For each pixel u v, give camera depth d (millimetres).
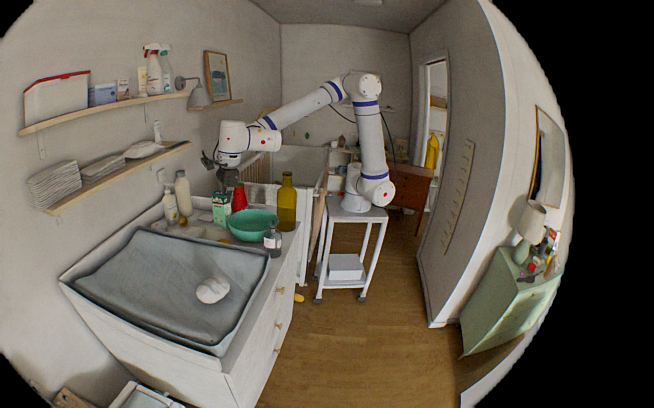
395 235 2701
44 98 465
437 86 2665
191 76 1427
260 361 888
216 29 1547
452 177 1644
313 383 1179
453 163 1630
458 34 1066
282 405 1029
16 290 484
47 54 496
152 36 1003
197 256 960
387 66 2801
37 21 331
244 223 1248
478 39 795
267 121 1220
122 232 1050
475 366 855
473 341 932
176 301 751
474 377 743
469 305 1227
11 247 499
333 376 1213
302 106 1221
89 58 707
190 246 999
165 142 1269
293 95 3367
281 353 1433
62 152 719
